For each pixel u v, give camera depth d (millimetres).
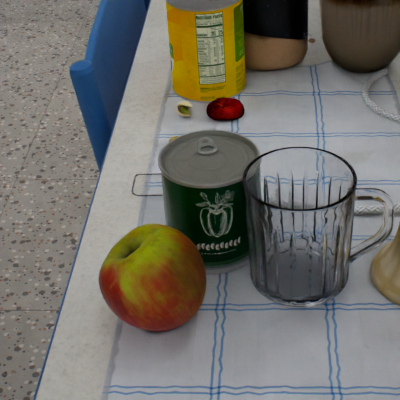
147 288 603
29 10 2728
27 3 2774
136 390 598
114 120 999
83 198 1887
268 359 617
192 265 621
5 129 2137
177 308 613
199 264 629
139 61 1007
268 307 661
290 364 612
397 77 955
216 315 656
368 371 604
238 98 926
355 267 695
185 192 662
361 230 734
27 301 1622
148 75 978
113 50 1042
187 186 657
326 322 646
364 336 632
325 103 912
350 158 825
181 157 691
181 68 911
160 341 635
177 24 887
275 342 630
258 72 973
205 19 874
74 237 1776
